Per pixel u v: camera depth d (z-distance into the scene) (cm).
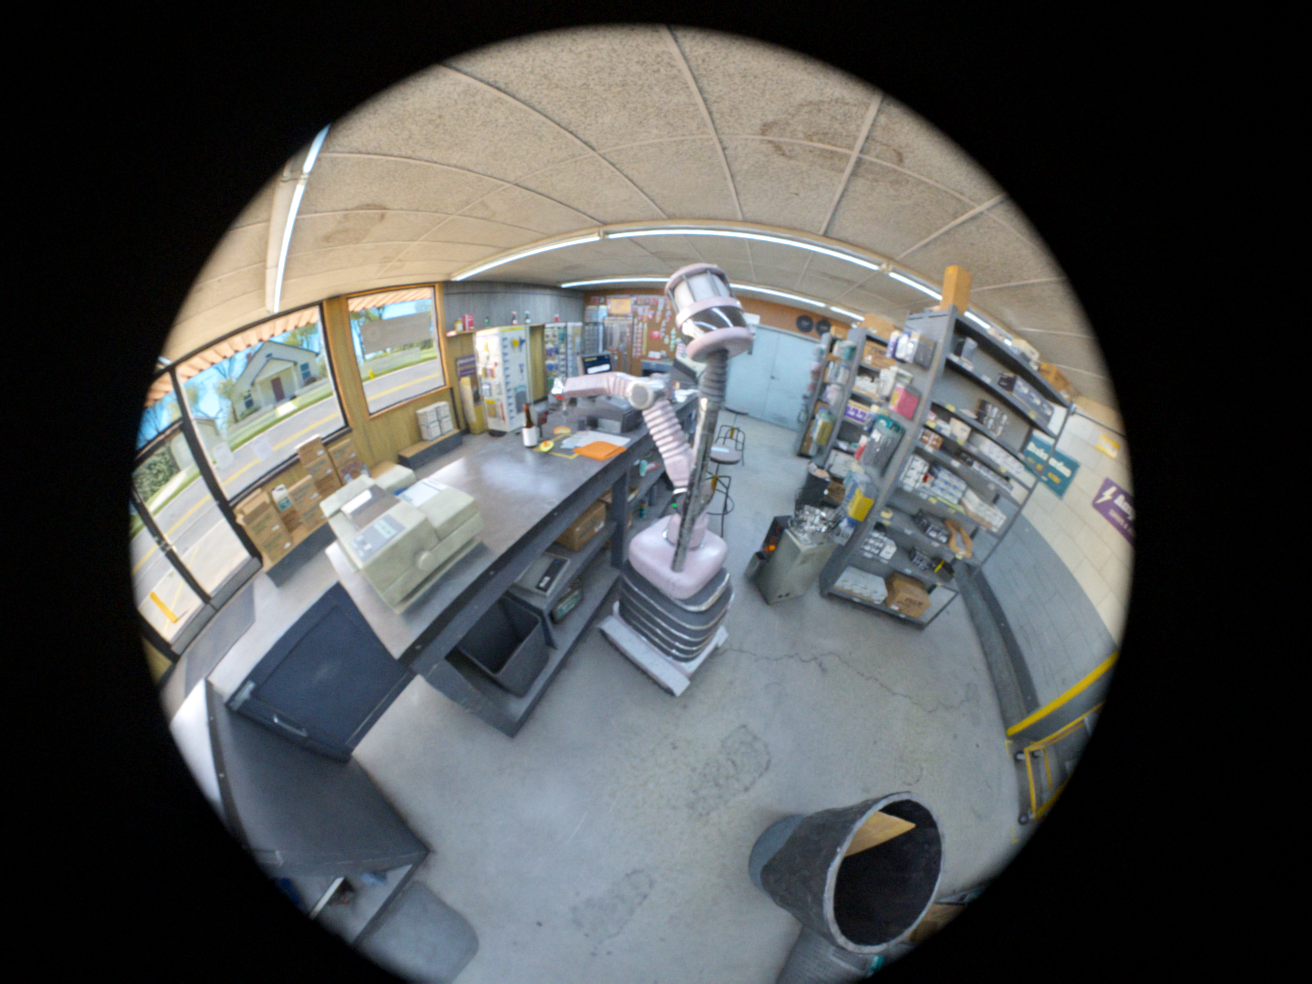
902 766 81.2
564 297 489.0
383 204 49.1
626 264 296.1
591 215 136.8
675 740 117.6
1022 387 43.4
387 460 303.5
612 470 130.4
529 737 113.4
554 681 139.8
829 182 46.7
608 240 197.3
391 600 52.0
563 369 414.1
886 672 134.3
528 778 96.7
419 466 326.3
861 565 190.1
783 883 37.6
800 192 64.5
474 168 52.3
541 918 40.8
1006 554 122.9
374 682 90.2
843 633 164.1
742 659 154.2
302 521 166.1
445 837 62.4
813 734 112.5
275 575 136.9
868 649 151.1
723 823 81.9
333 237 49.4
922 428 99.6
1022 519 104.3
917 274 80.9
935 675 121.8
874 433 132.6
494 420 387.9
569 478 110.5
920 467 110.5
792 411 522.9
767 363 489.4
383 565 48.5
